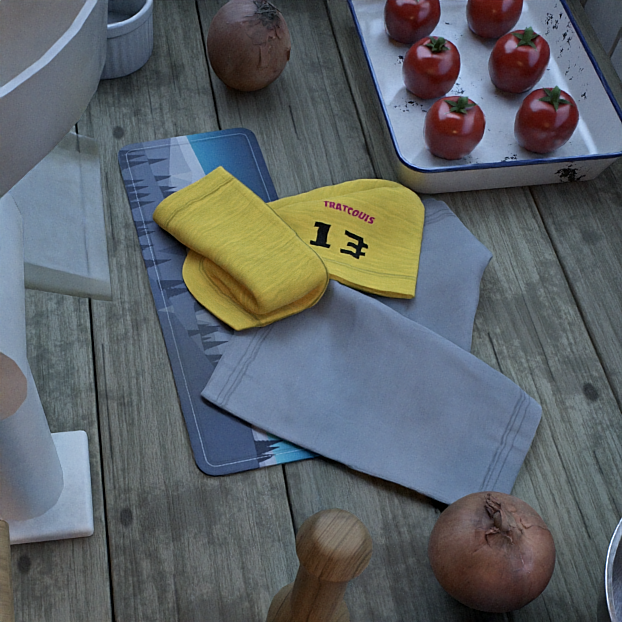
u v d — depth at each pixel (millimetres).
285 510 569
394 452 586
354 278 636
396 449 587
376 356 609
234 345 625
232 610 536
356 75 774
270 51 713
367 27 799
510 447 584
